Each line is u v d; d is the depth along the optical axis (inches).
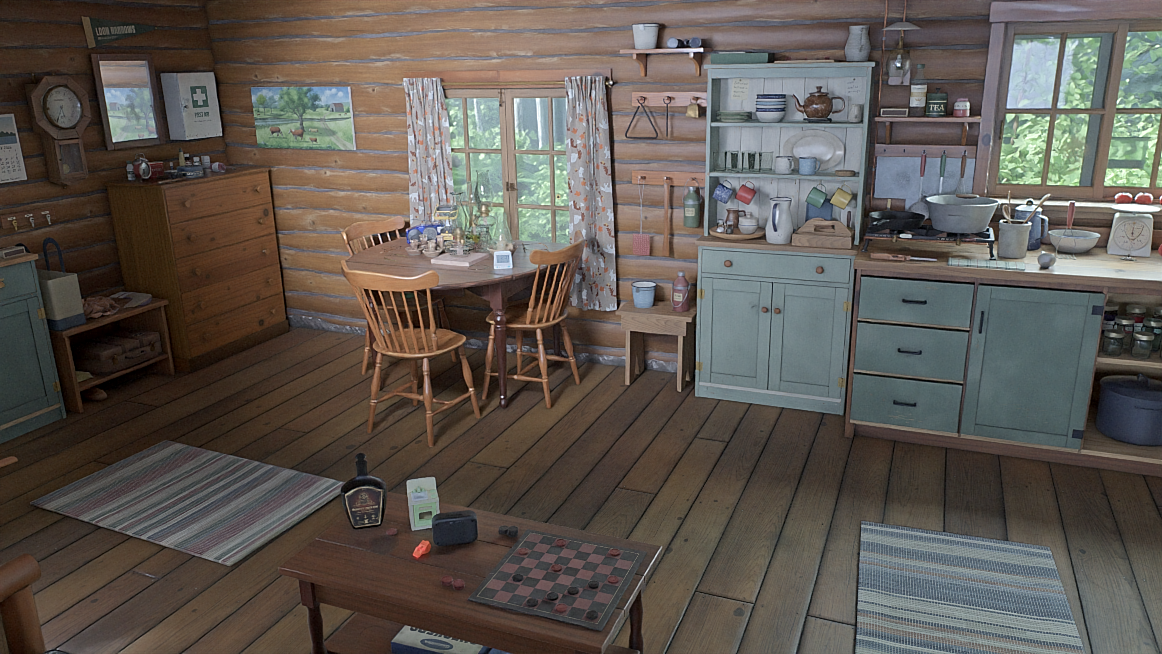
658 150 186.02
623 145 188.95
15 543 132.76
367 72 208.21
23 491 148.71
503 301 173.05
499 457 158.05
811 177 167.33
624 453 158.62
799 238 167.36
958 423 154.99
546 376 178.89
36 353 172.60
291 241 231.46
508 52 193.23
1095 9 148.50
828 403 173.96
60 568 125.65
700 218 186.79
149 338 197.15
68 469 156.54
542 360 178.09
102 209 199.36
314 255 230.06
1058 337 143.90
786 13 168.77
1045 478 146.45
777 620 110.97
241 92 224.36
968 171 163.75
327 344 223.25
